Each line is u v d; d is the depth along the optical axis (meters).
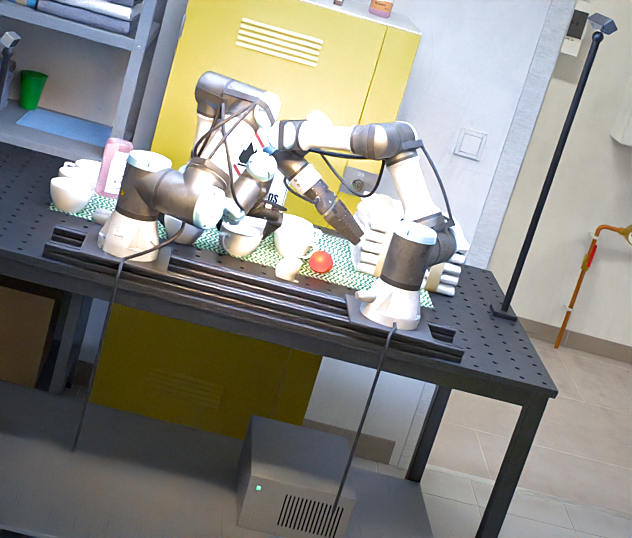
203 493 3.249
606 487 4.647
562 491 4.502
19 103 3.890
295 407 3.747
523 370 2.809
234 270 2.801
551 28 3.885
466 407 5.020
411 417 4.263
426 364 2.715
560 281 6.070
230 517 3.170
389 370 2.727
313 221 3.585
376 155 2.734
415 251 2.685
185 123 3.500
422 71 3.931
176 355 3.695
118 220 2.650
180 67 3.455
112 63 3.909
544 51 3.905
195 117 3.495
